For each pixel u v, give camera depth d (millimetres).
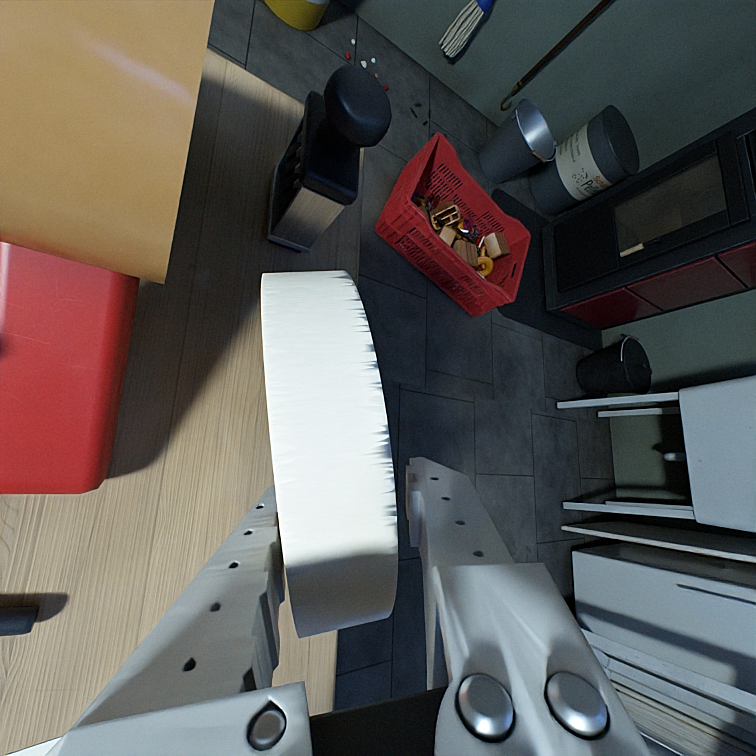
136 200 87
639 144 2078
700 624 1313
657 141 2055
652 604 1437
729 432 1313
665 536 1577
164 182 85
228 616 62
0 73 67
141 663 55
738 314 1779
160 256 102
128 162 80
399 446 1325
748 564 1618
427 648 74
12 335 125
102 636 168
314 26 1382
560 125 1986
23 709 151
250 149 244
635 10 1484
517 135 1649
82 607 165
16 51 66
